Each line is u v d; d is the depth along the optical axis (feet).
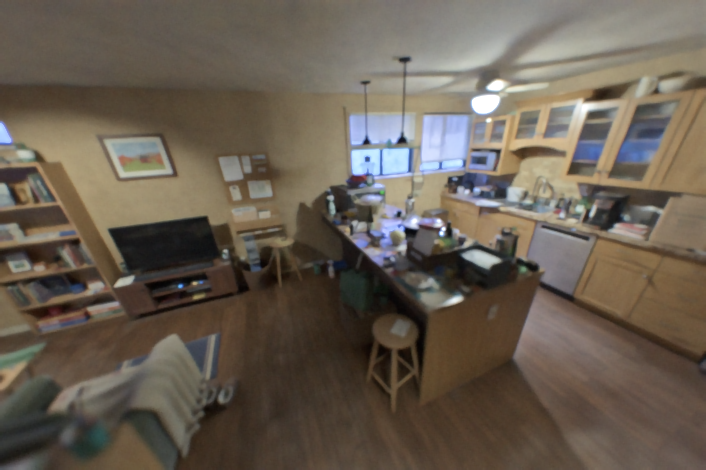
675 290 6.528
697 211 6.003
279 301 9.961
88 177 8.059
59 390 4.951
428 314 4.549
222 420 5.695
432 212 13.401
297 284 11.117
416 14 4.013
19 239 7.549
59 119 7.318
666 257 6.559
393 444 5.091
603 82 8.399
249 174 9.883
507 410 5.619
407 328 5.445
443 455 4.876
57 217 8.105
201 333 8.426
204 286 10.466
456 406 5.754
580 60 7.042
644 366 6.504
